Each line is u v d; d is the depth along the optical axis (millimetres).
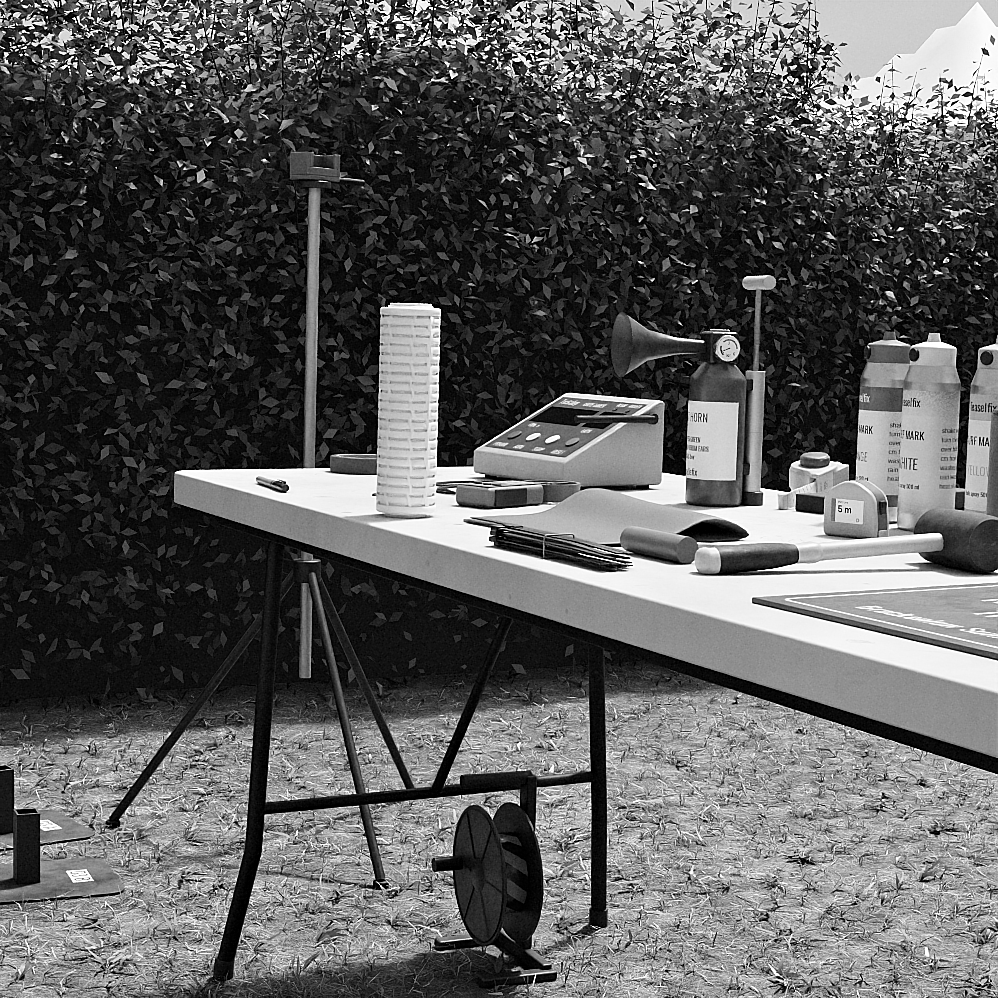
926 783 4135
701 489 2471
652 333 2446
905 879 3405
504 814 2933
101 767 4068
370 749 4317
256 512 2470
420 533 2074
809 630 1486
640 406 2703
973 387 2158
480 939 2873
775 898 3273
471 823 2902
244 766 4118
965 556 1851
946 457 2224
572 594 1750
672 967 2906
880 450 2317
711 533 2118
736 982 2846
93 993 2719
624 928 3089
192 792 3881
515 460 2721
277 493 2484
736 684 1622
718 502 2467
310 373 3502
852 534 2147
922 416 2220
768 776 4164
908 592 1681
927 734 1318
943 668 1334
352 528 2195
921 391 2219
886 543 1860
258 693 2740
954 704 1292
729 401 2457
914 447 2228
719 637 1541
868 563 1922
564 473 2621
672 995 2784
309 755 4240
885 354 2313
